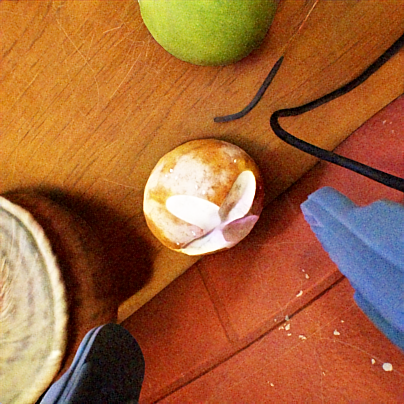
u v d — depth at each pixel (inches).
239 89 7.21
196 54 4.69
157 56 6.13
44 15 5.09
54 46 5.38
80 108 6.32
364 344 6.26
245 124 7.91
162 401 8.83
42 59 5.45
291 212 9.62
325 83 7.84
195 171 6.31
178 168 6.42
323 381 6.38
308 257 8.35
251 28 4.29
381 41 7.61
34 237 5.43
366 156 8.73
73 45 5.48
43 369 5.24
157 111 6.92
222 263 10.40
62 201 7.64
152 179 6.91
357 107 8.76
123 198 8.19
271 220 9.99
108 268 6.47
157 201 6.66
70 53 5.55
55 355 5.18
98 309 5.96
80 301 5.65
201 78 6.74
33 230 5.44
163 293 11.59
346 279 7.25
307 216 2.94
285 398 6.68
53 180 7.18
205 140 7.02
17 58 5.33
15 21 5.06
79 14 5.20
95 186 7.67
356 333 6.44
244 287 9.26
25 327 5.25
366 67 7.94
